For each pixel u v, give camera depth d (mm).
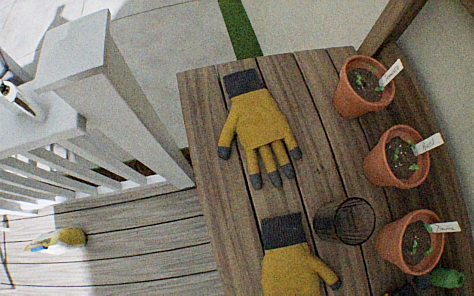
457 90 324
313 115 444
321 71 480
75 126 340
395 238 290
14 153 343
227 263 353
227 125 416
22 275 962
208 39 1543
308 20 830
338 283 332
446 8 289
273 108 428
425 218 305
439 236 285
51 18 1653
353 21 579
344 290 338
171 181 990
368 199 393
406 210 385
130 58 1481
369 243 366
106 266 1050
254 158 400
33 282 959
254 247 364
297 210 385
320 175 406
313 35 828
